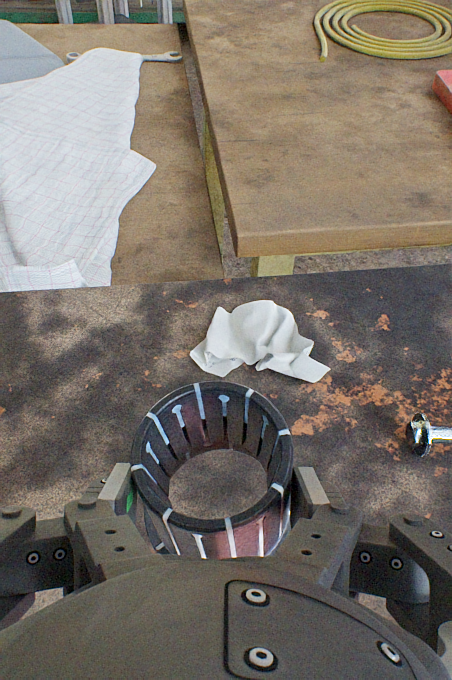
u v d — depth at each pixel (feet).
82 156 2.403
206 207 2.286
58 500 1.278
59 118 2.623
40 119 2.599
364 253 6.290
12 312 1.650
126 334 1.606
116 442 1.378
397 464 1.359
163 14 7.684
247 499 1.290
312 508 0.577
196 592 0.246
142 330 1.618
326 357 1.570
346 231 1.958
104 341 1.587
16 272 1.656
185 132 2.656
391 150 2.278
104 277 1.943
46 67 2.995
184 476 1.323
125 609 0.241
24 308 1.662
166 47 3.238
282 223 1.958
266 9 3.186
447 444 1.399
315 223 1.962
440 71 2.574
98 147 2.450
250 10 3.171
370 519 1.268
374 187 2.110
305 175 2.152
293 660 0.210
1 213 2.172
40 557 0.521
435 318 1.679
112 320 1.640
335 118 2.434
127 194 2.220
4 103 2.682
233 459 1.355
